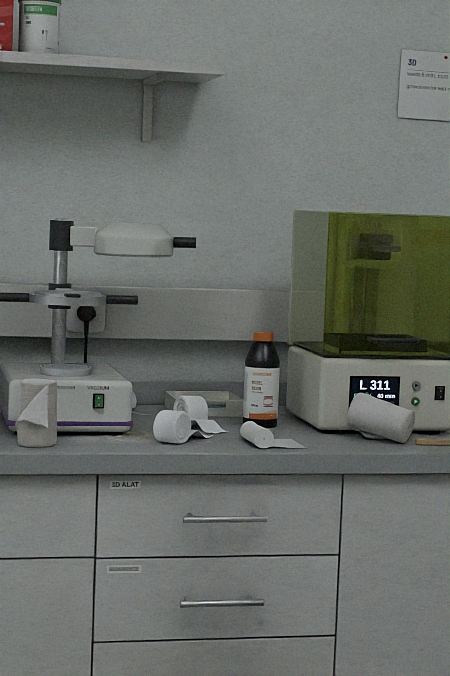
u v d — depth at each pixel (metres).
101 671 2.562
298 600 2.629
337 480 2.623
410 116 3.210
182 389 3.142
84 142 3.066
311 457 2.587
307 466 2.587
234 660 2.614
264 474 2.593
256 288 3.177
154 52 3.079
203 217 3.136
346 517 2.633
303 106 3.160
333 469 2.598
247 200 3.153
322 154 3.180
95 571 2.545
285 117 3.154
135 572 2.558
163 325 3.092
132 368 3.134
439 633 2.695
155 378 3.147
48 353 3.092
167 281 3.133
